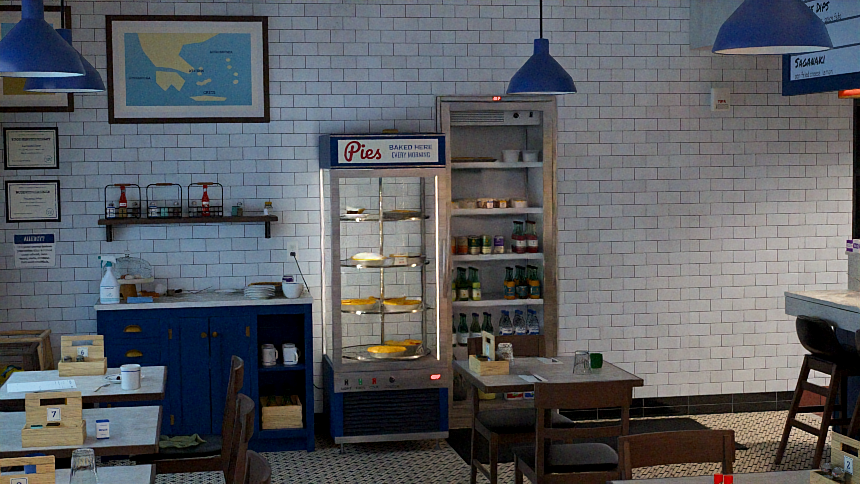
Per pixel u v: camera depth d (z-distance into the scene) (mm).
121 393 5297
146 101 7613
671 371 8330
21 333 7456
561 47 8061
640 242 8236
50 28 4038
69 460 4618
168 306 7231
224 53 7676
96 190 7611
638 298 8258
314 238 7860
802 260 8444
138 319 7231
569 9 8055
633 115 8174
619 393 5130
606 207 8180
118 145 7617
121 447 4329
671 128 8224
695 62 8225
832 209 8458
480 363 5617
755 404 8449
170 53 7620
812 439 7628
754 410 8450
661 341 8304
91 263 7633
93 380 5616
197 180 7712
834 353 6660
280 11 7736
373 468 7041
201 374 7313
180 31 7622
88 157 7591
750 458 7173
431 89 7931
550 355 8157
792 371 8481
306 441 7496
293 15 7752
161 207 7527
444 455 7327
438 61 7928
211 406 7336
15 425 4682
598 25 8095
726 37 3373
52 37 4006
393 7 7857
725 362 8392
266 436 7402
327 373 7622
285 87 7771
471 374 5663
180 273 7731
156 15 7581
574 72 8087
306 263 7861
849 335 7172
